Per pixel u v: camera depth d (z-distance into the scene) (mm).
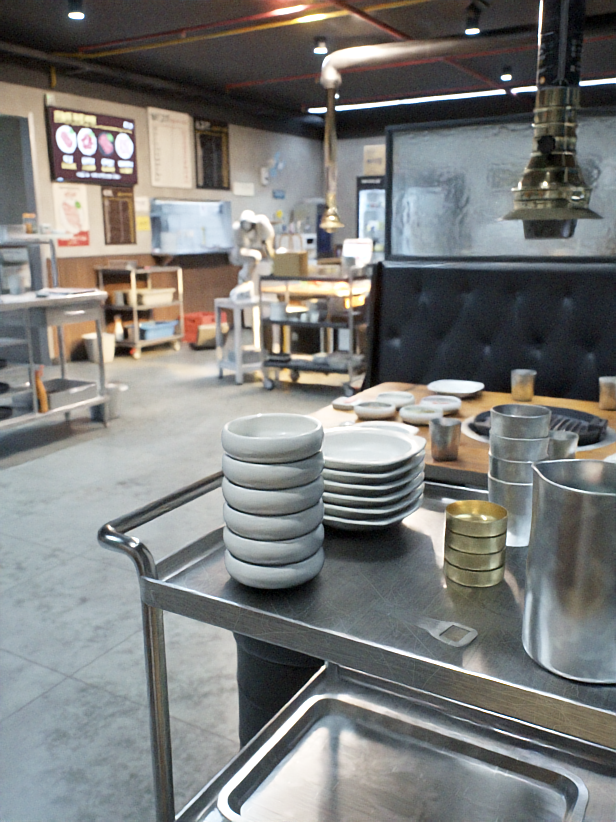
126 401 5602
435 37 6453
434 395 2349
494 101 9636
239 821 940
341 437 1074
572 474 712
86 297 4554
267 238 5971
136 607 2538
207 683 2108
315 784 1028
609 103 8981
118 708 2002
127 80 7279
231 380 6332
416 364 3046
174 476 3883
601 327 2680
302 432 877
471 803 991
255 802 998
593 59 7389
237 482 805
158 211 12679
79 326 7355
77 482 3809
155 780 885
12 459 4208
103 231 7489
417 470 998
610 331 2668
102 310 7528
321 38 6393
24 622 2450
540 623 673
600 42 6704
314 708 1170
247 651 1544
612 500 620
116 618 2468
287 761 1074
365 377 3194
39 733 1907
